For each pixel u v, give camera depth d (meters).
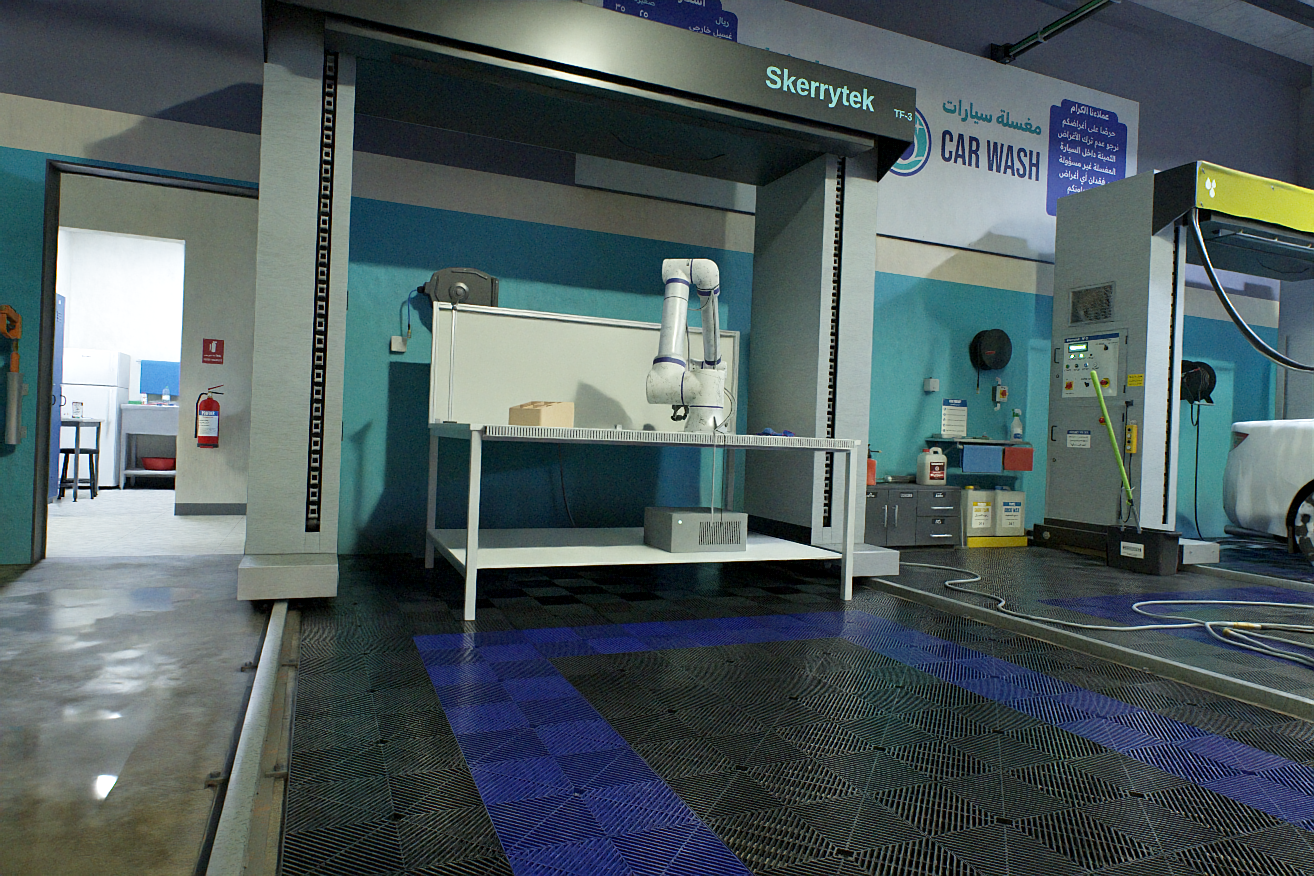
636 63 3.774
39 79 4.110
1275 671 2.914
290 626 3.036
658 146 4.548
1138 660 2.919
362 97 4.029
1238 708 2.476
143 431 8.422
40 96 4.113
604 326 4.762
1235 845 1.601
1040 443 6.857
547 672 2.552
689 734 2.071
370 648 2.745
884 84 4.329
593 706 2.252
